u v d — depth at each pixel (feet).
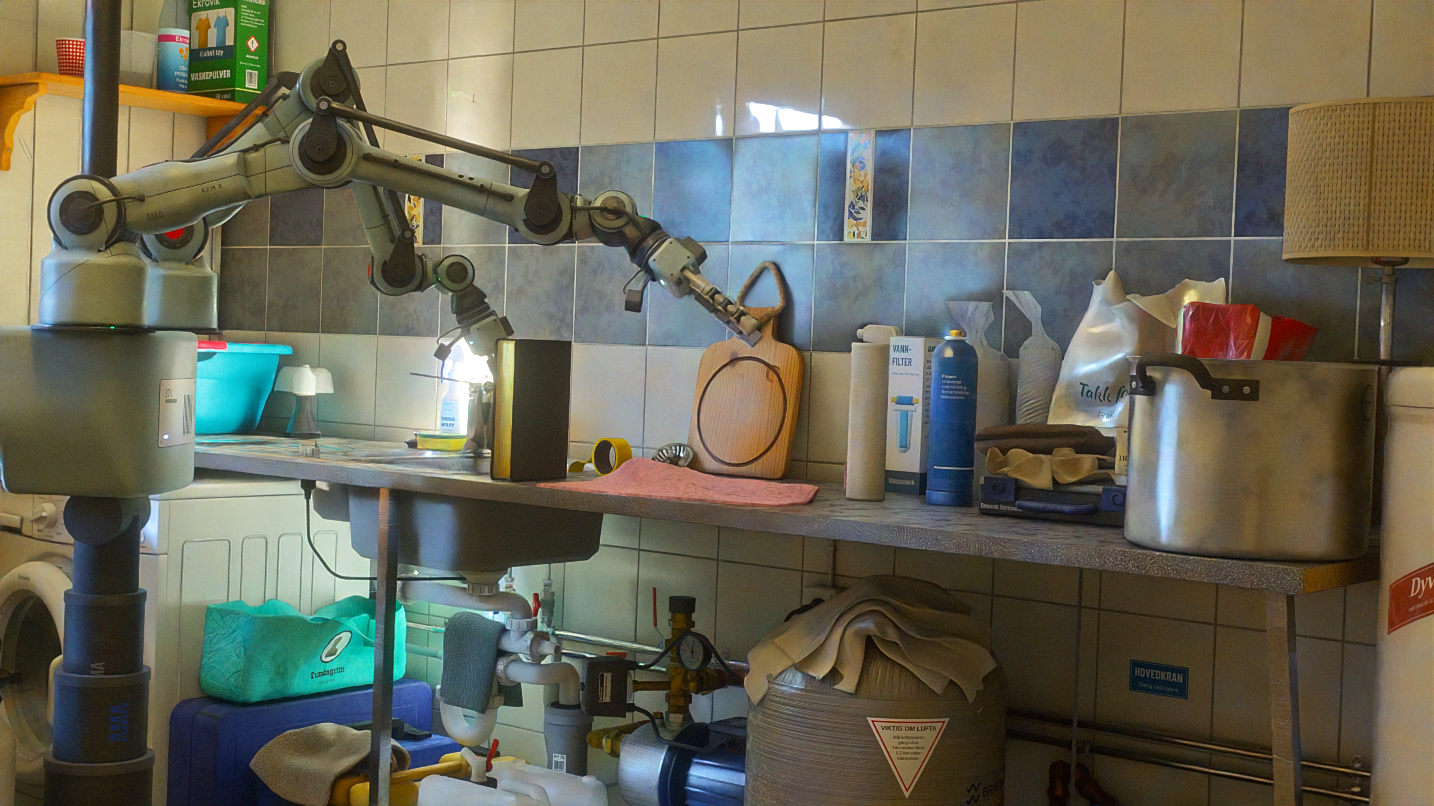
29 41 13.576
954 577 10.550
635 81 12.103
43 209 13.713
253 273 14.609
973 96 10.496
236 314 14.742
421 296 13.383
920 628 9.182
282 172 8.957
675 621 10.748
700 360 11.553
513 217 8.756
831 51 11.118
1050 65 10.191
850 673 8.927
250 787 11.895
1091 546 7.791
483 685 11.555
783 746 9.092
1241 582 7.377
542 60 12.636
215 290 10.145
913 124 10.748
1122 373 9.358
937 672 8.973
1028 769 10.243
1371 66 9.088
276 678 11.961
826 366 11.123
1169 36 9.752
